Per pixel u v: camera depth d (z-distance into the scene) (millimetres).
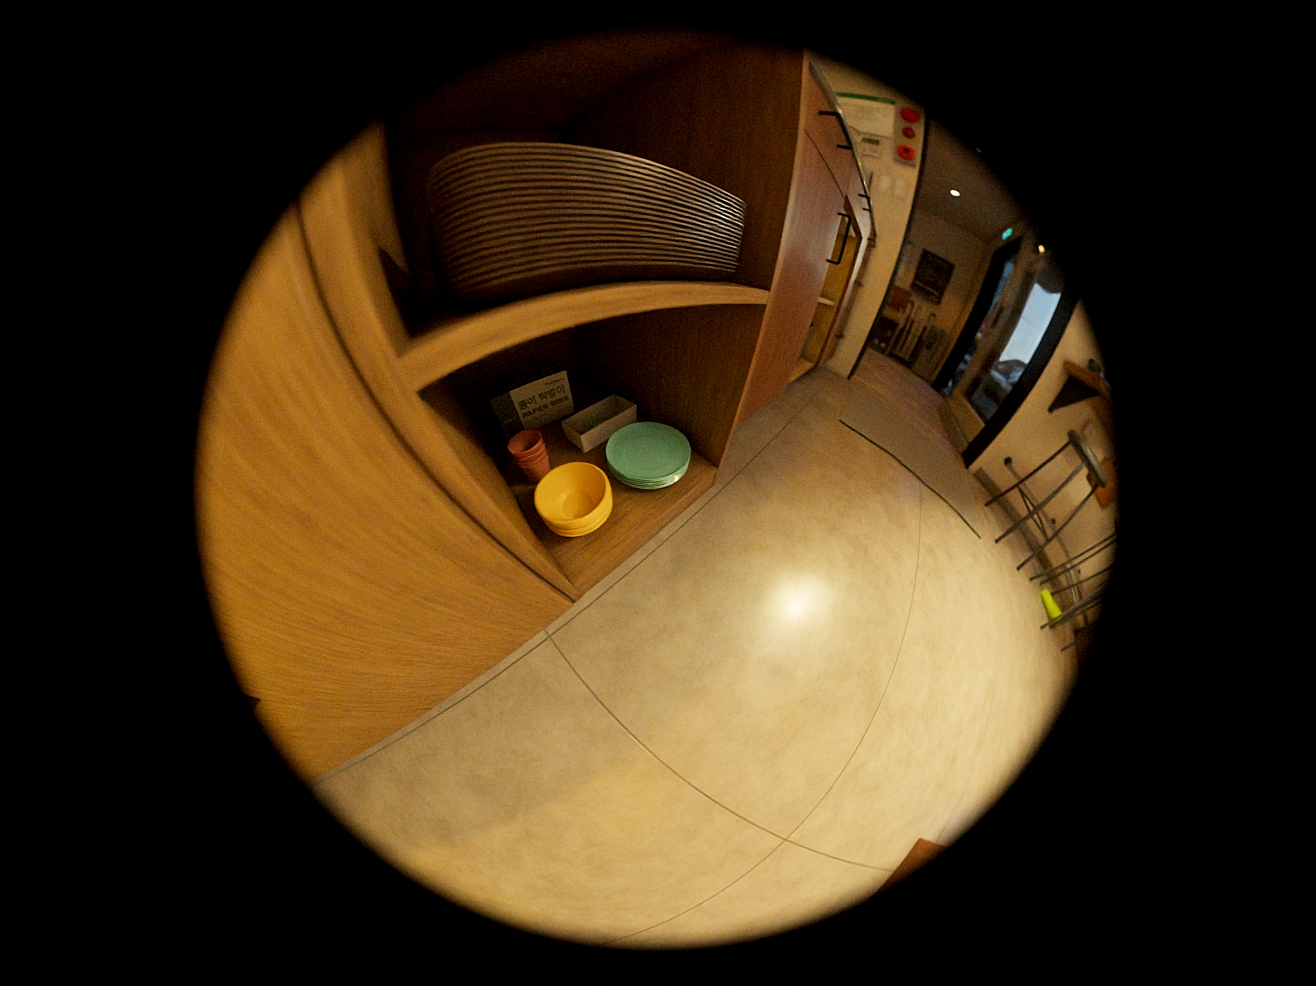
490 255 74
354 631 70
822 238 288
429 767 128
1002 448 479
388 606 93
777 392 675
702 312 316
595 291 113
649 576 426
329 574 52
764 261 204
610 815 152
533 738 229
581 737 243
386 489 73
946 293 1115
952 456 784
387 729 112
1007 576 305
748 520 509
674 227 123
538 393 513
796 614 376
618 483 468
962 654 226
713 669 323
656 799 177
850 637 334
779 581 420
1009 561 341
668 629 366
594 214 88
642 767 216
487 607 181
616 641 350
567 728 250
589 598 394
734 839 111
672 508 445
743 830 123
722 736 249
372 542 74
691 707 283
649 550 460
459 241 60
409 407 77
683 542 473
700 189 103
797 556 453
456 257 66
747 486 571
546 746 223
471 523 137
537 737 231
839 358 1135
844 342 1053
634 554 453
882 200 339
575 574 350
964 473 681
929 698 197
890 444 743
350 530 61
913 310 1661
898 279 1561
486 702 252
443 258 68
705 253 158
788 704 273
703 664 329
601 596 398
